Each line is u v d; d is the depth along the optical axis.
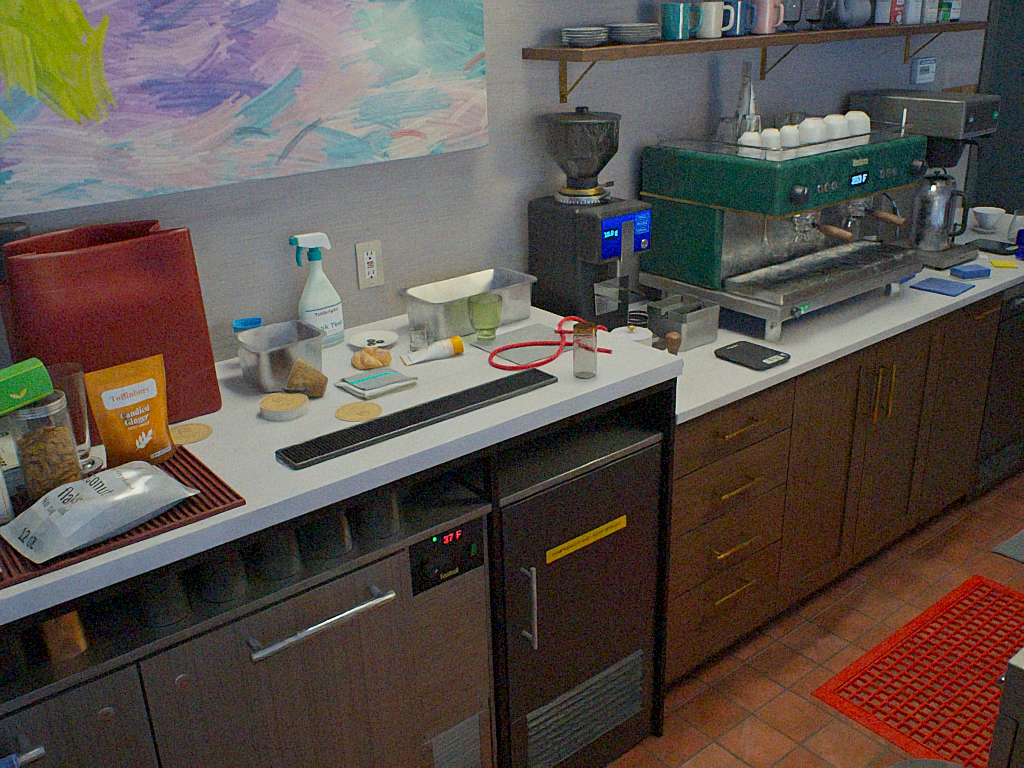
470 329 2.317
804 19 3.171
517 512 1.986
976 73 3.960
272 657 1.697
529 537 2.030
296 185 2.203
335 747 1.849
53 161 1.827
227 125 2.020
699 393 2.334
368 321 2.427
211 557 1.544
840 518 2.951
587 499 2.114
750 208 2.545
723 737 2.533
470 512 1.902
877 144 2.711
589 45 2.436
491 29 2.417
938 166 3.231
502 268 2.498
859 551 3.075
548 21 2.521
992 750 1.569
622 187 2.857
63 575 1.391
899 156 2.775
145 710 1.565
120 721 1.541
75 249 1.877
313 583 1.709
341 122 2.182
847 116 2.891
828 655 2.832
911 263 2.935
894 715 2.588
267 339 2.116
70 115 1.823
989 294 3.081
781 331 2.734
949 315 3.020
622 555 2.248
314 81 2.114
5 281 1.799
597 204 2.486
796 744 2.501
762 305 2.597
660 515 2.304
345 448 1.733
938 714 2.583
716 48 2.613
